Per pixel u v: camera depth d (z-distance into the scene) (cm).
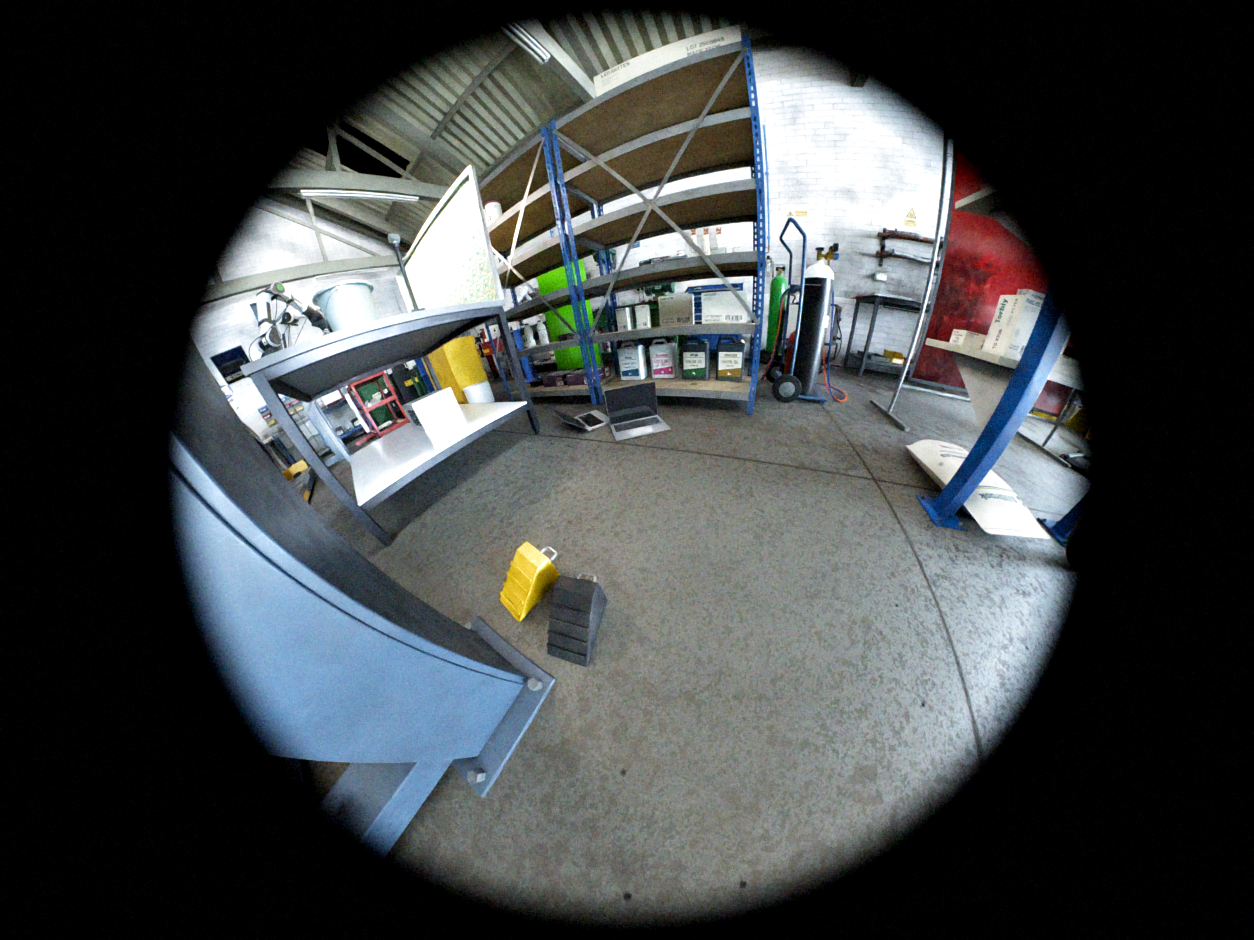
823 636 33.8
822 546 50.8
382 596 17.9
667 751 24.3
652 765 22.8
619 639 42.0
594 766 23.1
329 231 175.8
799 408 126.3
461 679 21.8
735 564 52.7
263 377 26.5
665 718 28.8
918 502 52.2
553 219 124.1
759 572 49.5
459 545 68.4
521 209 96.1
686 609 45.6
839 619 35.3
